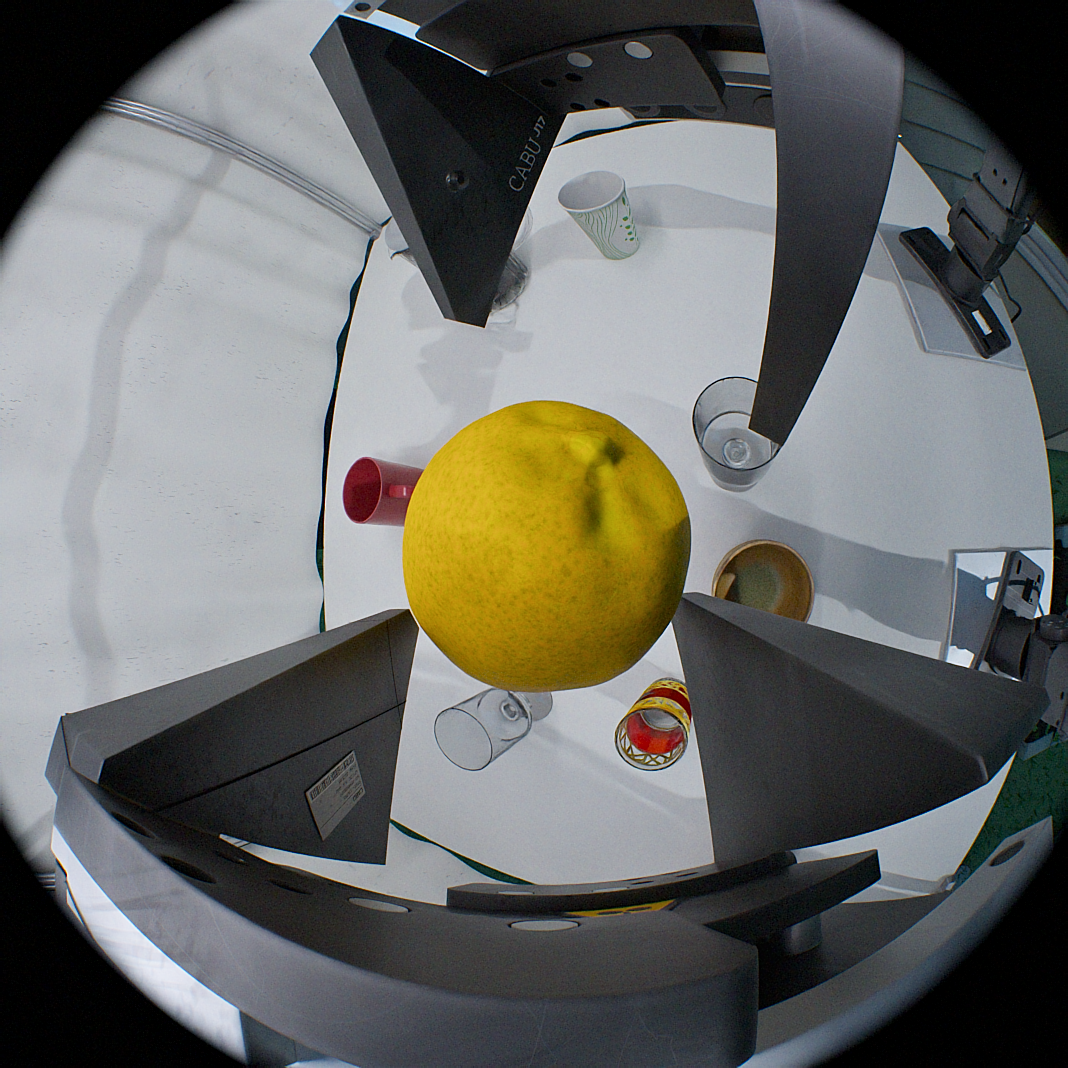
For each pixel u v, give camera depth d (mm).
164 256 273
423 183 60
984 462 199
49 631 175
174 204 245
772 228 308
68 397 198
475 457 73
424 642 509
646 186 381
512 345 465
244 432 492
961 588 210
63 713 164
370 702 77
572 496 68
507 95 52
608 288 408
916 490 249
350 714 67
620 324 401
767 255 316
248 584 497
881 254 240
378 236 642
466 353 498
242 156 297
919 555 246
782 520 322
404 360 555
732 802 56
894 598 259
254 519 516
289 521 582
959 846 129
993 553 187
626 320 398
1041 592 137
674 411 374
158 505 356
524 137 65
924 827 180
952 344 203
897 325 246
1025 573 152
